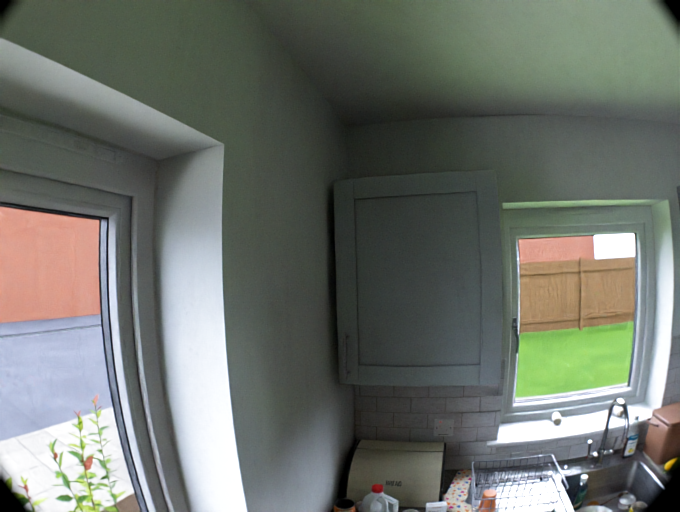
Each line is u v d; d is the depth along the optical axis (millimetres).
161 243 693
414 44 924
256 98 784
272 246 850
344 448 1336
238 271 700
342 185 1229
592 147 1266
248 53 740
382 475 1187
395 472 1186
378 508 967
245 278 725
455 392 1387
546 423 1364
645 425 1077
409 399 1440
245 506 613
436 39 889
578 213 1430
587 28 690
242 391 674
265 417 752
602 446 1060
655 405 1111
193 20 535
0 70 248
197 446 650
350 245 1210
